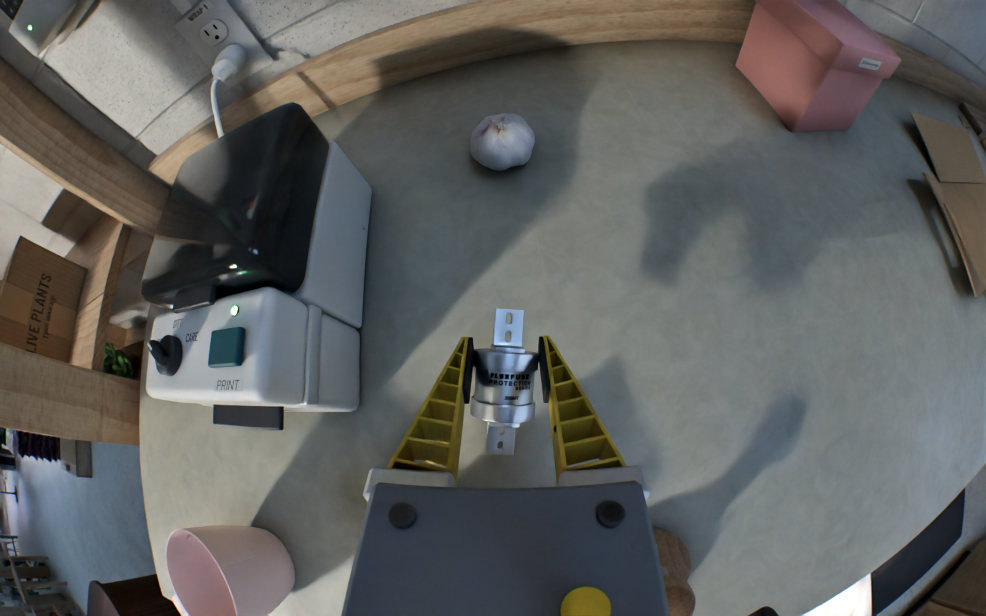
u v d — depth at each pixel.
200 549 0.181
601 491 0.069
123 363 0.589
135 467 1.334
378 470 0.099
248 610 0.141
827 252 0.202
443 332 0.244
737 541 0.163
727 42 0.287
